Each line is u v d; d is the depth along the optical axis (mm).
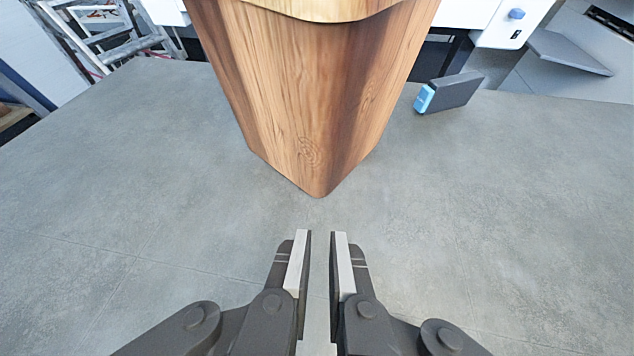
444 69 953
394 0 142
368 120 279
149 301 264
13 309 258
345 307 55
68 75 1444
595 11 801
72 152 417
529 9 624
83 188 366
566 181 374
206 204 347
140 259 294
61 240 311
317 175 286
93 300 264
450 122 471
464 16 663
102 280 278
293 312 54
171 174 384
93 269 286
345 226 324
